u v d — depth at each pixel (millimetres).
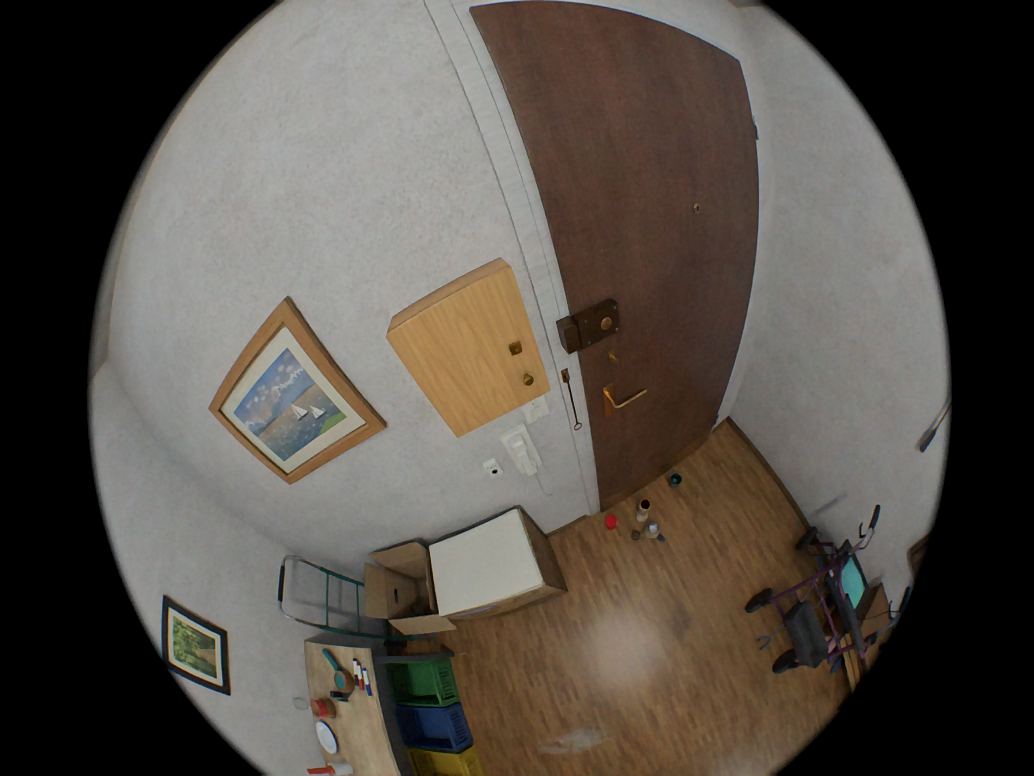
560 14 135
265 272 303
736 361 1029
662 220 480
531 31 167
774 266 693
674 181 418
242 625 319
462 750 518
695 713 417
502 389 564
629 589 1110
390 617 861
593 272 526
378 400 580
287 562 825
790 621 327
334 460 641
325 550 952
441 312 421
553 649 1006
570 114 302
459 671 999
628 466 1174
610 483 1222
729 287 677
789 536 786
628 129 331
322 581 998
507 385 562
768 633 508
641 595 1060
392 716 672
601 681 791
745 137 318
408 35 133
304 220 293
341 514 803
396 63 172
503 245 465
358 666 530
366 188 313
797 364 741
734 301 729
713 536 1085
